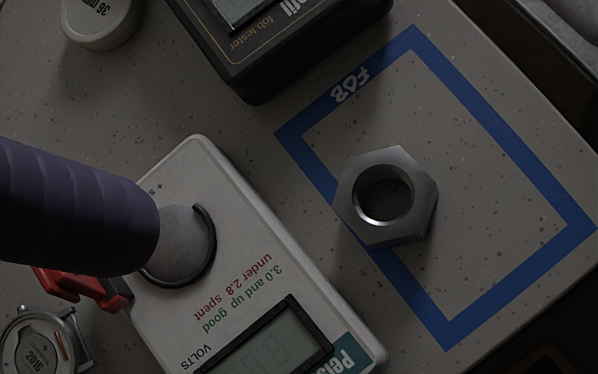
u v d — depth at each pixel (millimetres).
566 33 301
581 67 296
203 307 232
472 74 248
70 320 268
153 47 285
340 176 253
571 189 231
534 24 308
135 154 276
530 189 235
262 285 229
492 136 242
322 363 218
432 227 241
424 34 256
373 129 253
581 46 298
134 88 283
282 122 263
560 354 827
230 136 267
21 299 276
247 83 243
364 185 240
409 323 236
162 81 280
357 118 256
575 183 231
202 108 273
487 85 246
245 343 225
